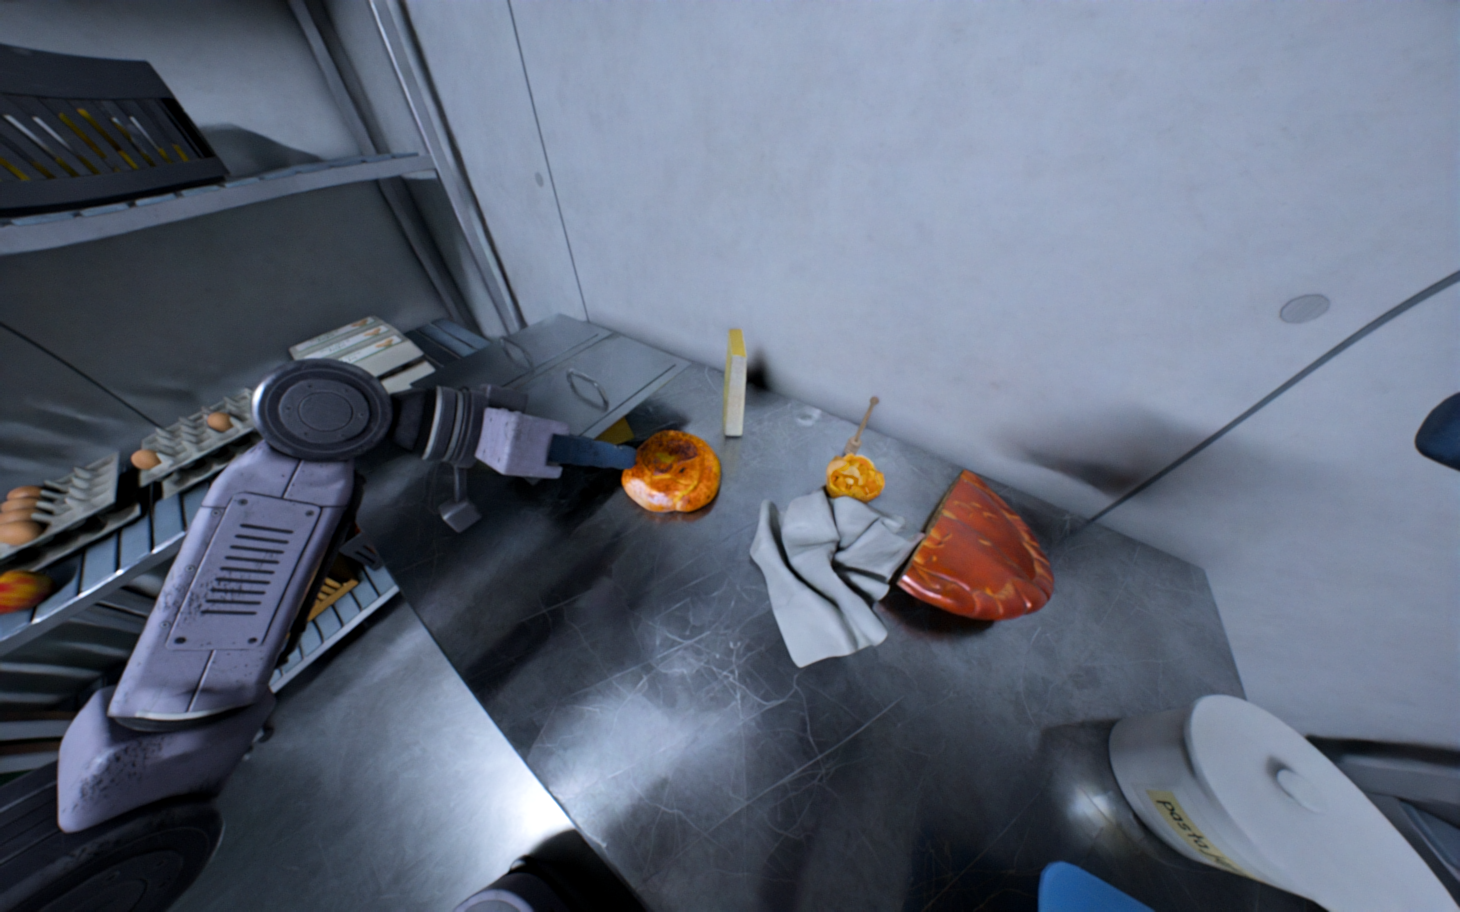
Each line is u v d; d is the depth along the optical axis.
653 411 0.582
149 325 0.678
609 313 0.787
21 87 0.344
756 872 0.220
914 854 0.223
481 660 0.315
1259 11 0.170
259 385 0.170
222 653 0.173
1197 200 0.232
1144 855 0.211
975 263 0.351
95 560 0.525
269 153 0.729
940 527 0.362
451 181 0.728
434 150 0.678
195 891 0.625
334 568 0.942
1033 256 0.319
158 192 0.459
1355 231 0.193
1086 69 0.228
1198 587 0.352
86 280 0.581
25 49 0.339
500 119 0.608
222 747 0.177
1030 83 0.251
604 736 0.276
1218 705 0.212
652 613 0.349
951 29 0.257
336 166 0.569
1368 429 0.236
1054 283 0.321
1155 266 0.270
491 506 0.443
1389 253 0.189
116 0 0.492
